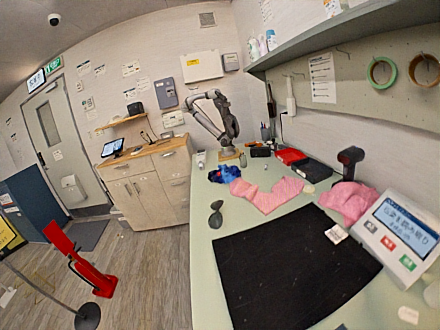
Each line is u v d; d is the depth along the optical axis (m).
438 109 0.131
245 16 1.010
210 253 0.369
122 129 1.472
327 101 0.542
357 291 0.154
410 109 0.209
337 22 0.226
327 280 0.202
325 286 0.193
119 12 0.863
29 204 1.023
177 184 1.258
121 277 0.919
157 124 1.536
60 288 0.649
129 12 0.928
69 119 1.266
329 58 0.442
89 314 0.521
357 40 0.292
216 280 0.289
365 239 0.243
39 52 0.684
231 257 0.321
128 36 1.121
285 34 0.670
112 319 0.550
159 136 1.586
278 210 0.475
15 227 0.934
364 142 0.428
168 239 1.362
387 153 0.333
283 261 0.279
